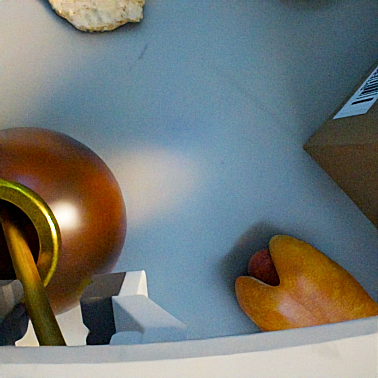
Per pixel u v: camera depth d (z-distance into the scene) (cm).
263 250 19.3
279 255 17.6
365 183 17.5
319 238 21.4
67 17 17.6
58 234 11.5
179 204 20.2
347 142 15.8
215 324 21.3
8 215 13.6
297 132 20.5
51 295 12.4
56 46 18.5
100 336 7.6
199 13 19.1
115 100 19.2
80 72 18.8
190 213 20.4
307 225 21.2
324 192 21.1
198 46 19.3
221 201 20.5
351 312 16.9
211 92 19.7
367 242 21.9
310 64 20.1
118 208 14.3
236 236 20.8
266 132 20.3
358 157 15.7
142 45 19.0
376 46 20.5
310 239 21.4
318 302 16.4
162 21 19.0
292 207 21.0
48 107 18.8
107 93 19.1
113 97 19.1
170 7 18.9
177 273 20.7
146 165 19.8
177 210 20.3
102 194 13.4
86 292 7.8
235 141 20.2
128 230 20.1
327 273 17.1
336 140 17.1
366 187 17.8
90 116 19.1
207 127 19.9
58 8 17.4
